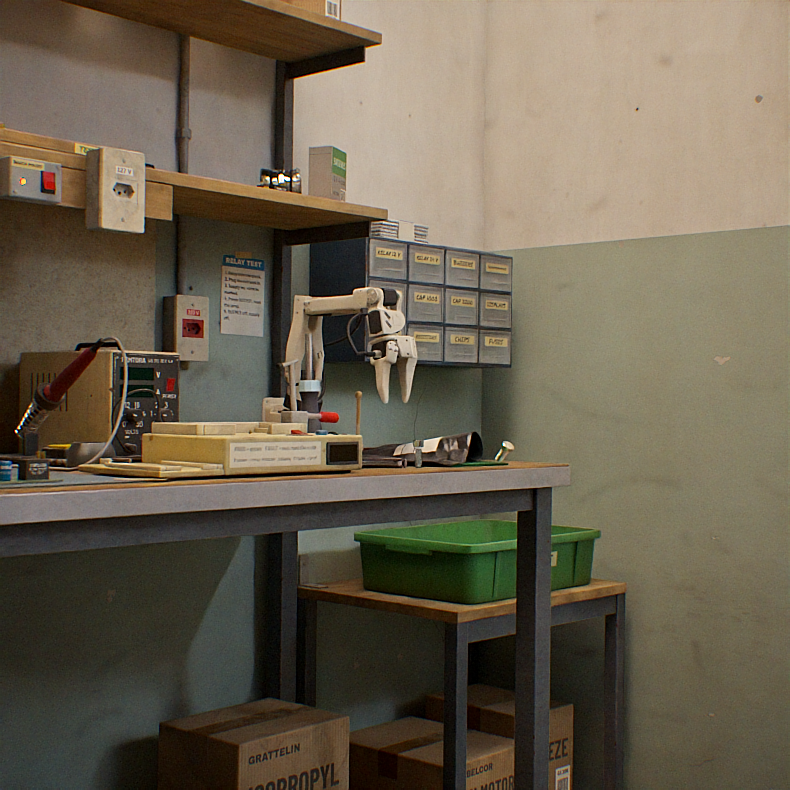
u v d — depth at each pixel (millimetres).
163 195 1944
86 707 2175
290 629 2437
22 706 2086
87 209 1839
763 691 2472
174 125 2307
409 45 2768
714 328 2554
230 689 2407
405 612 2321
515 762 2043
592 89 2758
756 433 2489
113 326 2198
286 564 2429
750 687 2490
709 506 2555
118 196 1845
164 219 1946
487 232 2948
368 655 2681
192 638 2341
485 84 2958
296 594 2448
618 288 2707
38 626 2107
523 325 2874
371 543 2464
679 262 2609
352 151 2641
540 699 2030
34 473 1402
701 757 2559
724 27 2549
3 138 1779
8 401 2052
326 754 2190
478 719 2605
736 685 2510
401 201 2751
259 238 2456
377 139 2695
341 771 2219
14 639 2075
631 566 2675
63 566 2141
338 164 2277
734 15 2534
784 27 2463
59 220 2119
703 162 2576
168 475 1486
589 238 2758
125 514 1412
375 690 2697
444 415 2857
